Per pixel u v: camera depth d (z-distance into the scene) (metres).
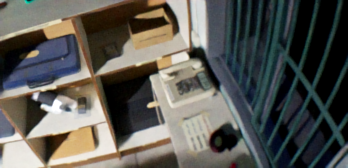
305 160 0.599
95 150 1.866
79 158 1.857
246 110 0.859
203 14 1.035
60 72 1.417
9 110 1.580
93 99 1.749
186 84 1.060
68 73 1.418
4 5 1.422
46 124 1.716
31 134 1.690
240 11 0.829
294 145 0.664
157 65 1.790
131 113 1.724
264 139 0.721
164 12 1.403
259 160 0.687
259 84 0.774
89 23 1.596
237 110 0.867
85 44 1.376
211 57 1.103
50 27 1.608
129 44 1.461
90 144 1.881
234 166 0.736
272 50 0.606
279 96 0.834
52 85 1.421
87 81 1.854
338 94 1.366
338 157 0.288
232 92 0.933
